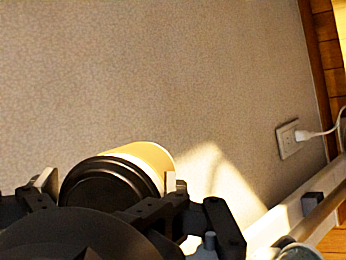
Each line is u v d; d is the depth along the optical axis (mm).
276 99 1123
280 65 1154
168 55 841
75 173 285
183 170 844
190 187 855
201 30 922
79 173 283
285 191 1117
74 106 676
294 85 1202
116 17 754
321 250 1457
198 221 252
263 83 1083
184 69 872
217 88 944
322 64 1327
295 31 1238
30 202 228
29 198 233
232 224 225
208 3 949
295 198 1036
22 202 239
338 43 1286
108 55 734
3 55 596
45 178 278
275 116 1111
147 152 330
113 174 277
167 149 817
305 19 1276
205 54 925
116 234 164
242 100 1009
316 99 1293
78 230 157
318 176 1153
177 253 201
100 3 730
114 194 281
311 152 1243
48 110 642
